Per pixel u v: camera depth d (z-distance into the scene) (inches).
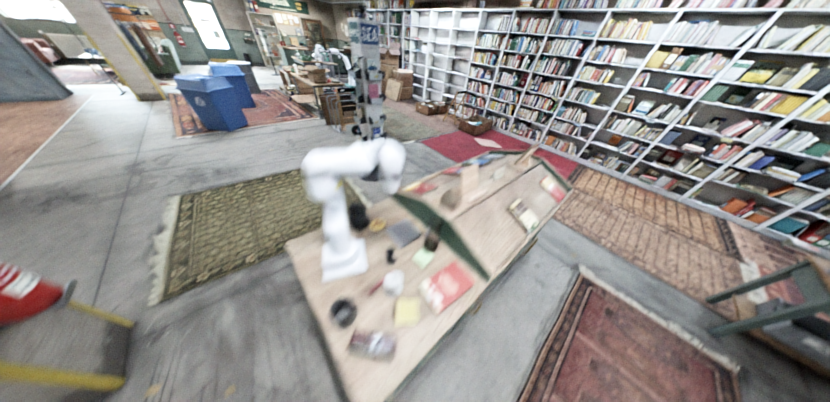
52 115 132.43
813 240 97.76
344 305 29.93
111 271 59.95
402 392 45.78
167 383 43.23
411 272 35.97
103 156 103.42
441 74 232.17
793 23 86.94
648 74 115.65
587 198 118.01
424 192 46.82
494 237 40.65
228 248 69.54
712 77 100.68
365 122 92.84
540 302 65.69
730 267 86.17
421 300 32.28
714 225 109.39
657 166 126.65
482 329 57.67
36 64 146.12
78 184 86.30
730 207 112.93
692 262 86.23
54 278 56.95
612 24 118.28
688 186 121.42
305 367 47.47
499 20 160.11
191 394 42.33
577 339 57.99
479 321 59.27
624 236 95.00
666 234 99.27
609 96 137.39
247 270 64.29
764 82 96.51
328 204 31.32
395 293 32.35
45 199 78.31
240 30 309.62
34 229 68.02
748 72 97.70
